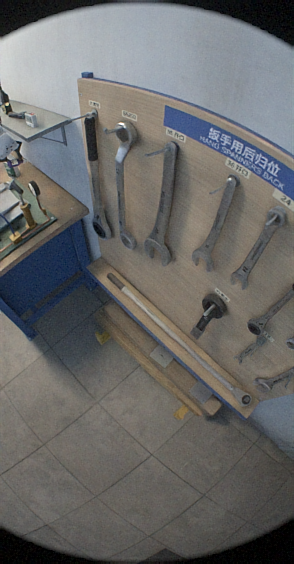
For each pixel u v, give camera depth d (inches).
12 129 32.39
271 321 26.98
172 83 17.94
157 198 29.46
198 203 24.93
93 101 24.79
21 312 61.20
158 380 60.51
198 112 17.19
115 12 13.38
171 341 48.35
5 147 34.53
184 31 12.32
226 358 41.87
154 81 19.00
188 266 33.80
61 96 30.52
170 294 43.17
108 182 35.16
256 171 17.27
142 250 40.85
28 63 28.69
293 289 20.21
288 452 51.03
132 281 52.65
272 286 23.78
